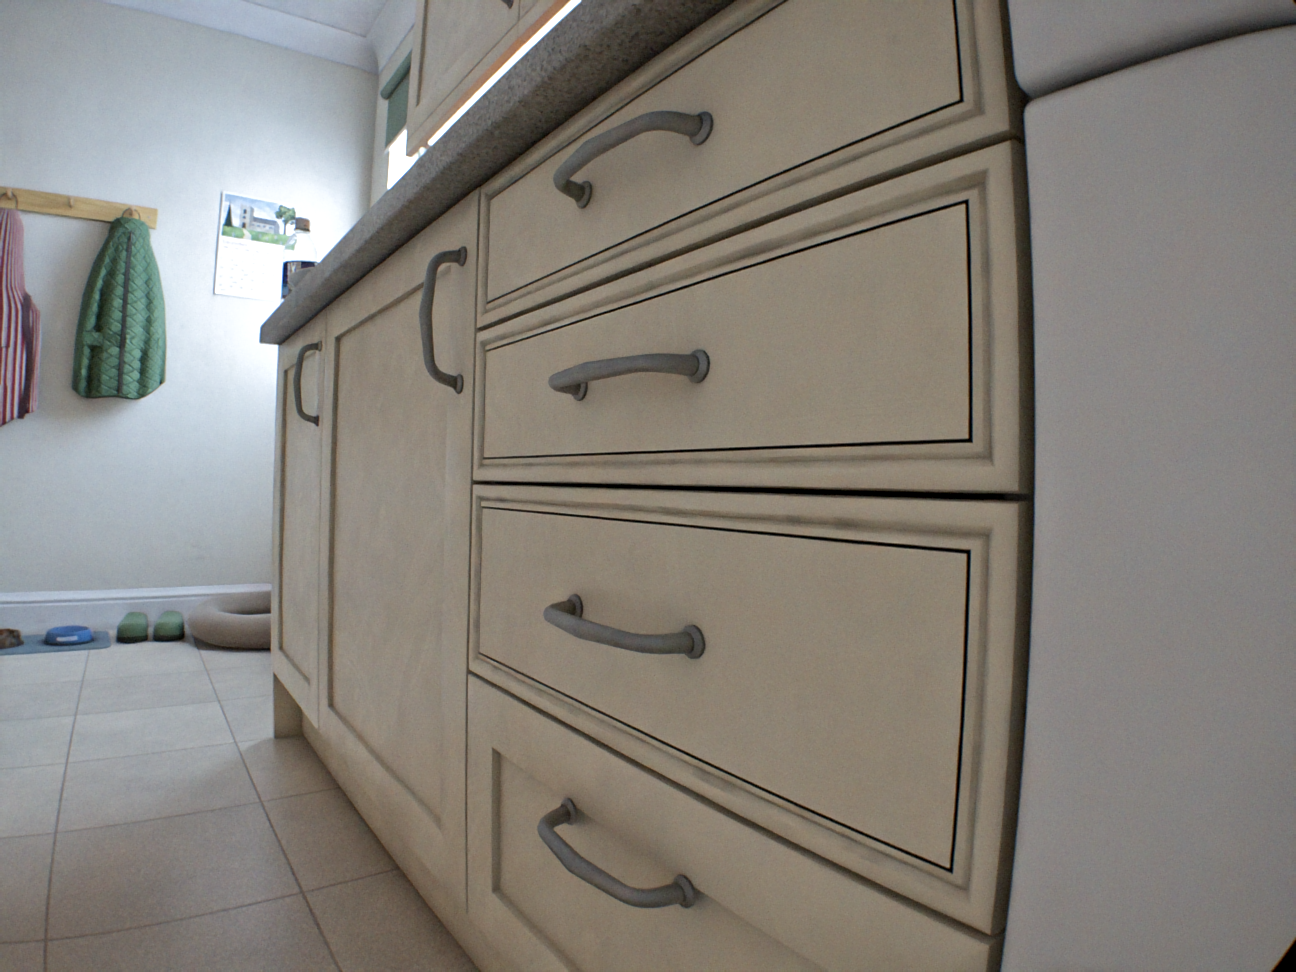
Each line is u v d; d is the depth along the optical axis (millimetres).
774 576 359
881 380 311
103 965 694
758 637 366
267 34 2701
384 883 949
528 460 574
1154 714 212
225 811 1124
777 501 356
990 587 268
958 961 266
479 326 655
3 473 2204
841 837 322
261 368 2737
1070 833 230
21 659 1911
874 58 314
